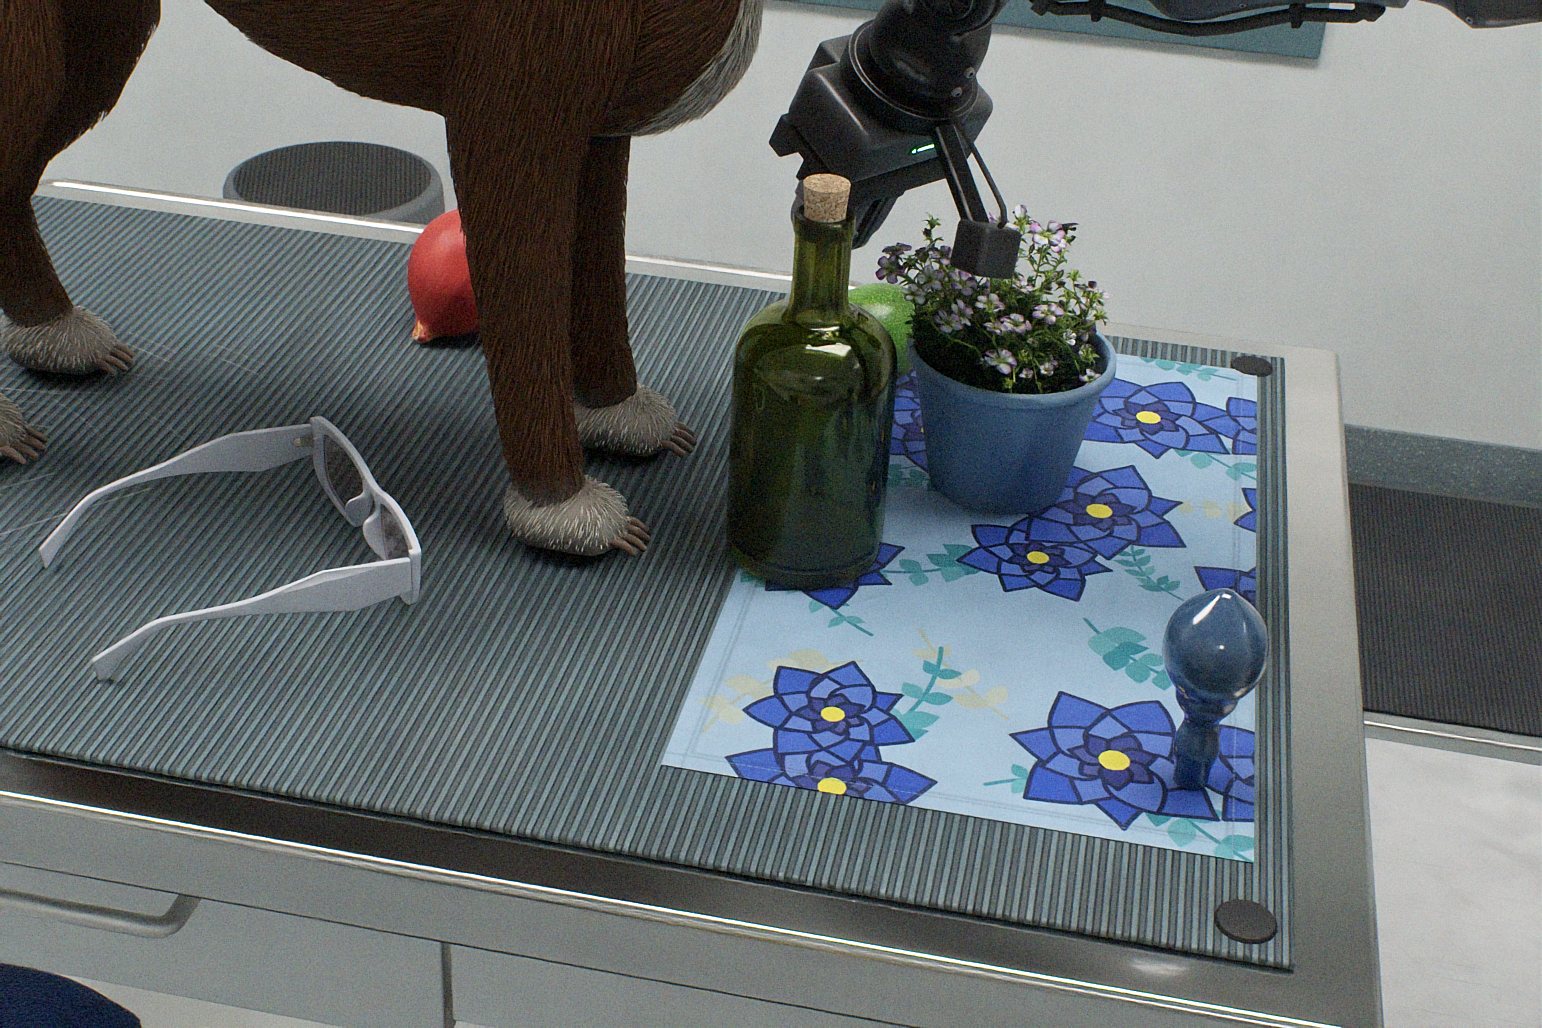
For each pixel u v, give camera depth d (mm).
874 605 1026
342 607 968
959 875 861
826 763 919
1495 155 2557
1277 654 1007
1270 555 1083
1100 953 831
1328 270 2674
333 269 1323
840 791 903
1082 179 2679
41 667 953
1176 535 1094
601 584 1032
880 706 956
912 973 828
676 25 913
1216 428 1195
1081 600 1038
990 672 982
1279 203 2642
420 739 921
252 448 1066
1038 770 921
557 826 876
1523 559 2581
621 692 957
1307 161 2608
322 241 1357
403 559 974
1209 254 2696
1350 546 1105
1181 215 2677
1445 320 2676
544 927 856
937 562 1062
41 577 1015
